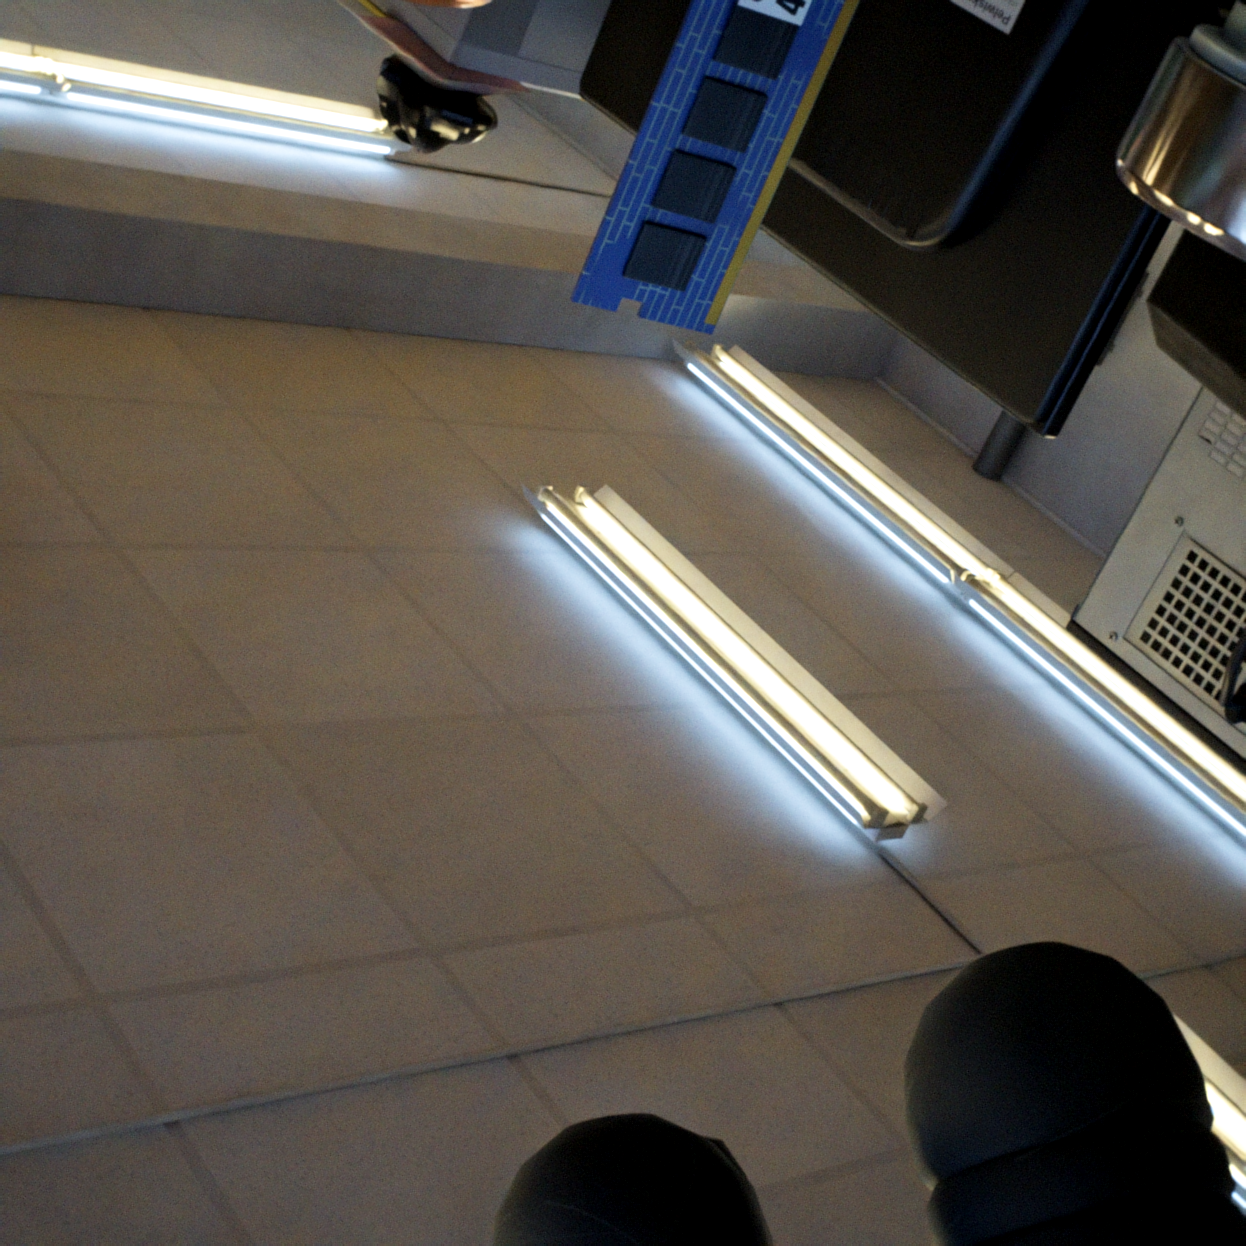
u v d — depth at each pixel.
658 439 5.813
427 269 5.657
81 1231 2.650
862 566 5.597
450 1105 3.123
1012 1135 0.120
